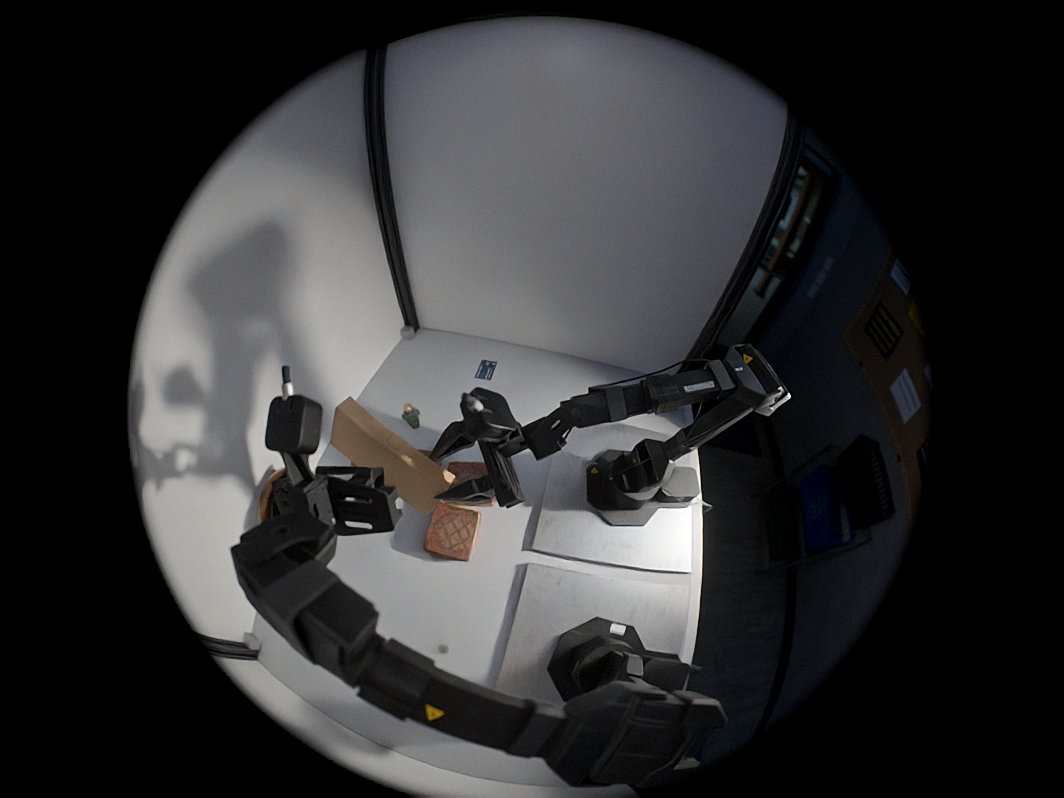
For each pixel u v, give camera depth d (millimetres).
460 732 91
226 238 226
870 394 788
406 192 578
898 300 459
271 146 196
